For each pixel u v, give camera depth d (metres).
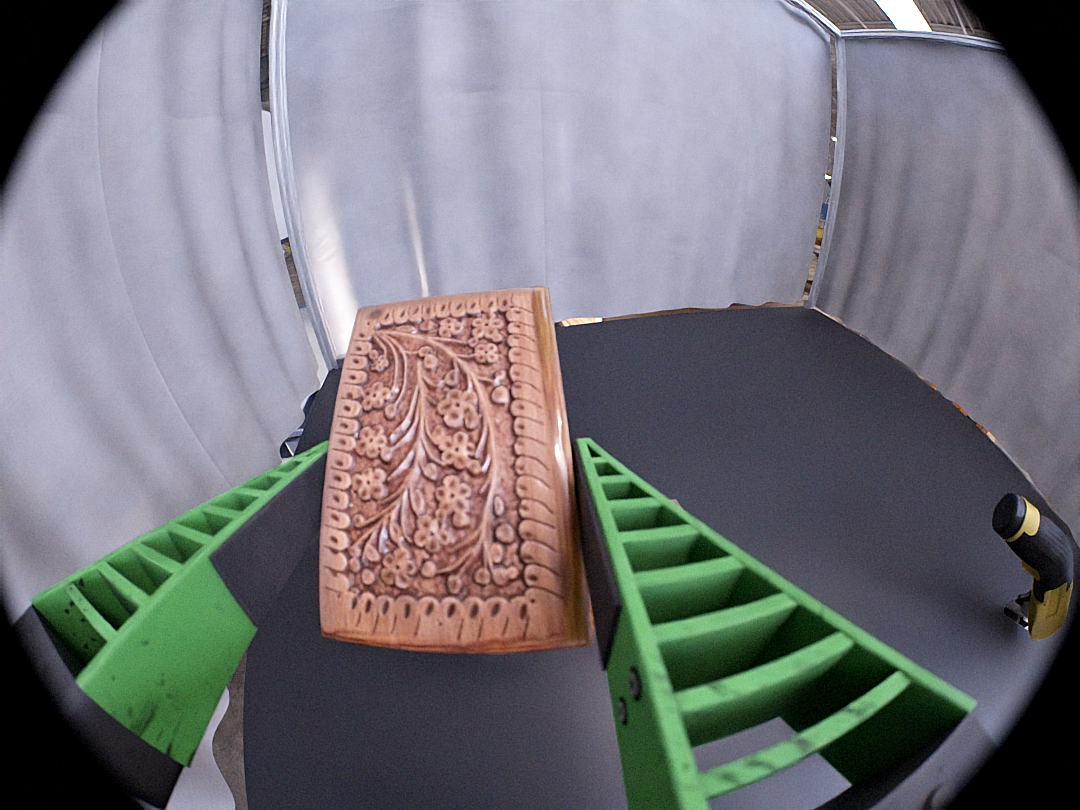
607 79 0.376
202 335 0.207
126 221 0.100
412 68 0.309
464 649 0.062
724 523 0.265
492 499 0.079
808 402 0.401
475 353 0.098
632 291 0.617
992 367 0.265
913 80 0.201
